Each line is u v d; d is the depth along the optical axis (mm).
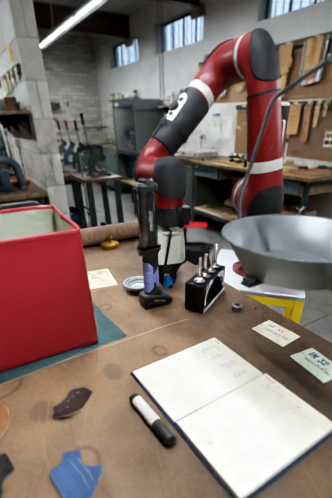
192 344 788
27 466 511
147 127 5816
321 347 775
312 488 478
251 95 875
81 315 736
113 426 577
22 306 656
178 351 765
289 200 3844
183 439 553
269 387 640
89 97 7909
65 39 7181
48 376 692
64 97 7640
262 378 663
